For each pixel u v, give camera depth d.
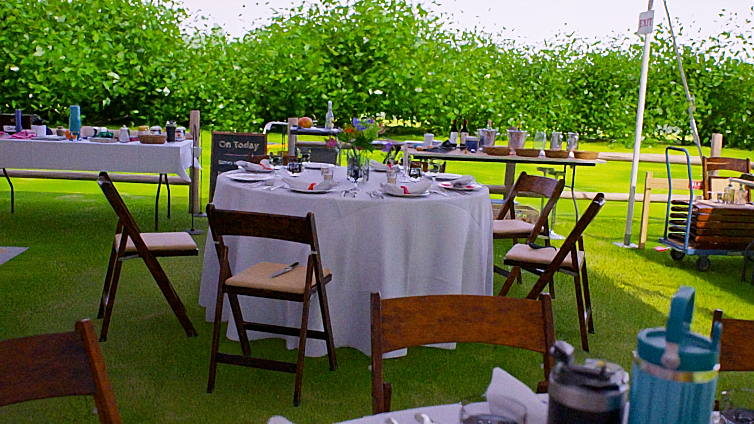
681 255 6.142
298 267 3.307
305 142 7.283
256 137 6.685
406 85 20.141
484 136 7.063
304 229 2.876
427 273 3.650
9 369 1.325
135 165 6.144
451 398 3.097
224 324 3.858
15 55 17.873
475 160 6.641
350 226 3.474
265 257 3.610
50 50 18.091
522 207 7.051
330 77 20.626
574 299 4.730
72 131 6.072
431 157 6.592
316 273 2.996
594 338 3.990
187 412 2.834
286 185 3.645
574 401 0.834
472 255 3.866
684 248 5.746
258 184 3.804
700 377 0.761
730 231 5.712
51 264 4.980
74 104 18.566
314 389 3.121
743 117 25.351
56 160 6.064
